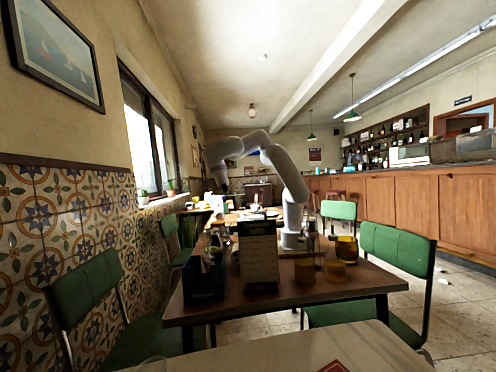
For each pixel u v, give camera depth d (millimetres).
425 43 3326
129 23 1828
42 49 888
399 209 2924
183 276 571
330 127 7846
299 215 898
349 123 7588
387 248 940
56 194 886
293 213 890
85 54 1159
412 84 4874
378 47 3282
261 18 2481
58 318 653
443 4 2574
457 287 1883
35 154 813
